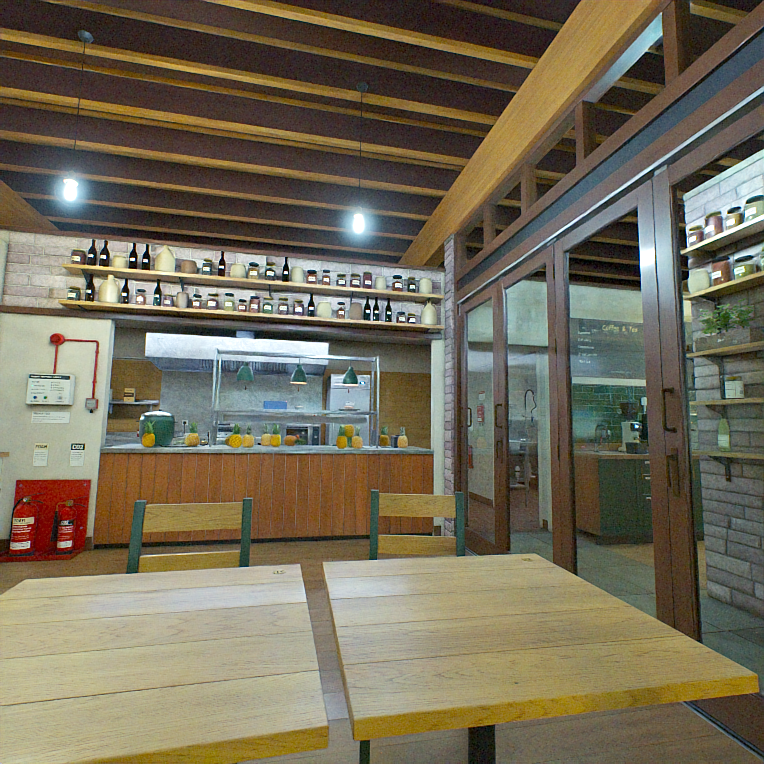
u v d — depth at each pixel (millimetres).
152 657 751
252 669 720
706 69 1822
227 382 7425
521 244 3247
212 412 4340
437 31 2929
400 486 4445
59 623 869
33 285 3911
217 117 3767
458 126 4224
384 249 6523
